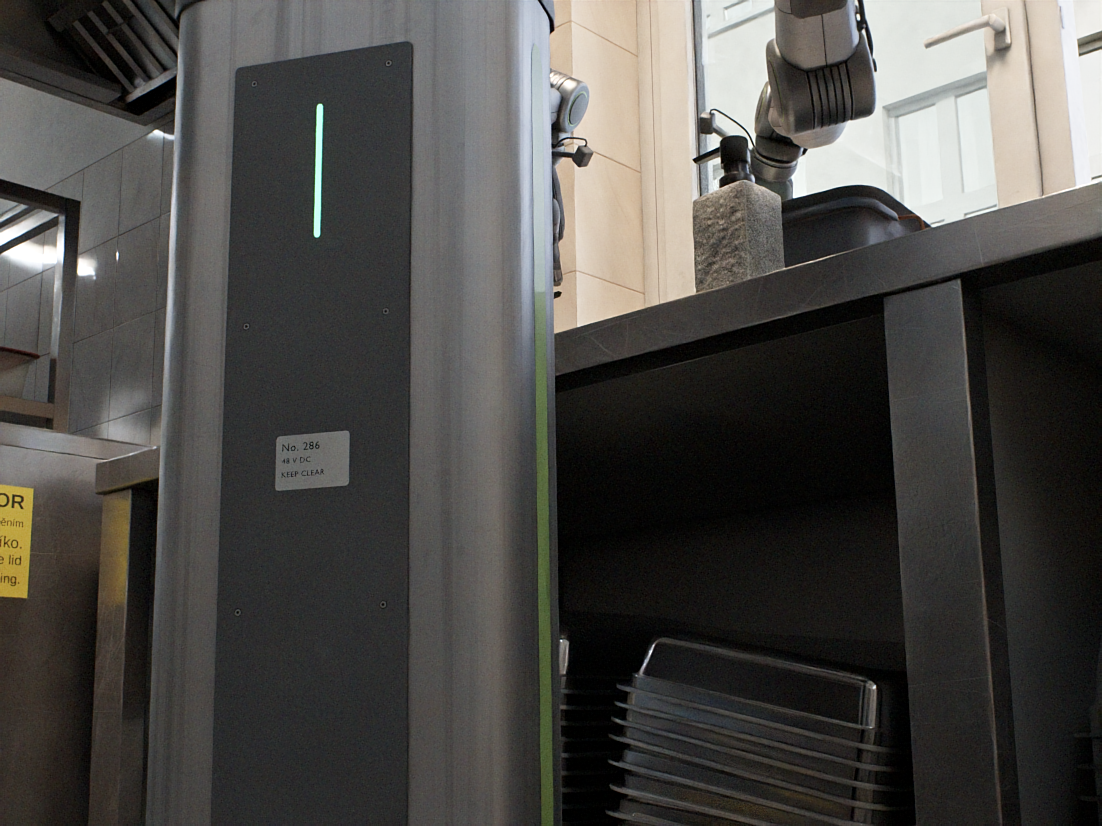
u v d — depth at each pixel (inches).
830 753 47.30
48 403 139.20
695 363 52.66
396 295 31.87
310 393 31.92
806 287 46.95
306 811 30.06
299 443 31.74
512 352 31.89
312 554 31.16
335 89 33.29
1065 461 50.82
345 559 30.94
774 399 58.60
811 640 58.47
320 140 33.10
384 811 29.64
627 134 114.21
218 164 33.79
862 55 56.21
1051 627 47.76
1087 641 49.94
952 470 42.89
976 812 40.88
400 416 31.27
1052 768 46.19
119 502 74.02
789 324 48.22
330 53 33.51
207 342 32.92
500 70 33.07
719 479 76.15
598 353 52.67
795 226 56.63
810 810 47.51
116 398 148.17
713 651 51.67
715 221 53.37
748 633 57.19
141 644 72.65
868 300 45.82
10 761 72.01
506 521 30.97
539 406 32.98
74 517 76.74
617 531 93.64
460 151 32.32
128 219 151.76
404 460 31.05
